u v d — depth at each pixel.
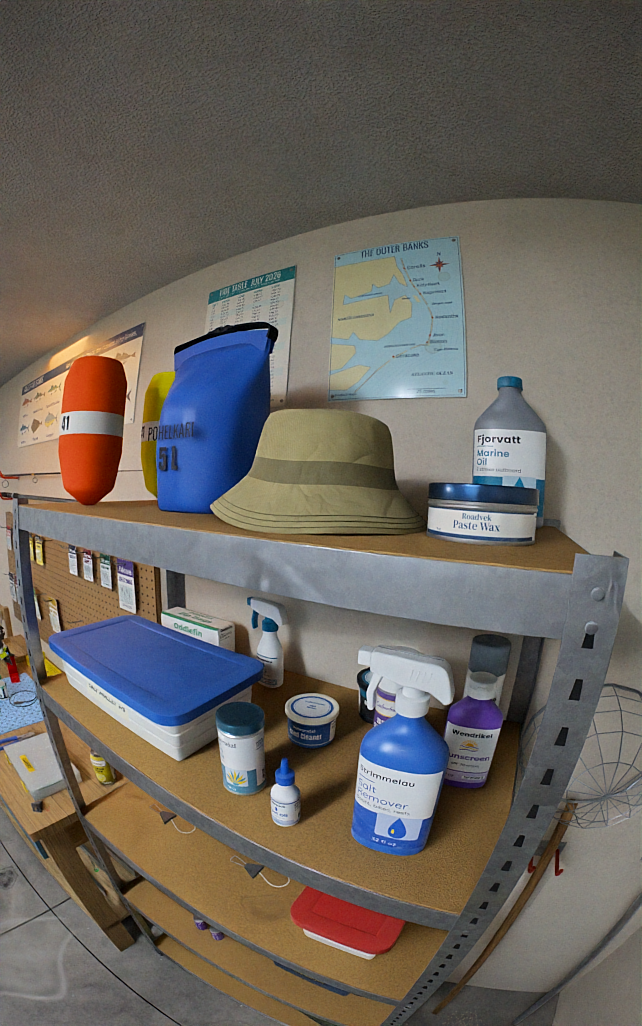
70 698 0.604
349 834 0.383
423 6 0.143
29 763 0.804
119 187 0.515
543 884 0.584
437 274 0.641
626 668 0.537
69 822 0.698
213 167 0.511
